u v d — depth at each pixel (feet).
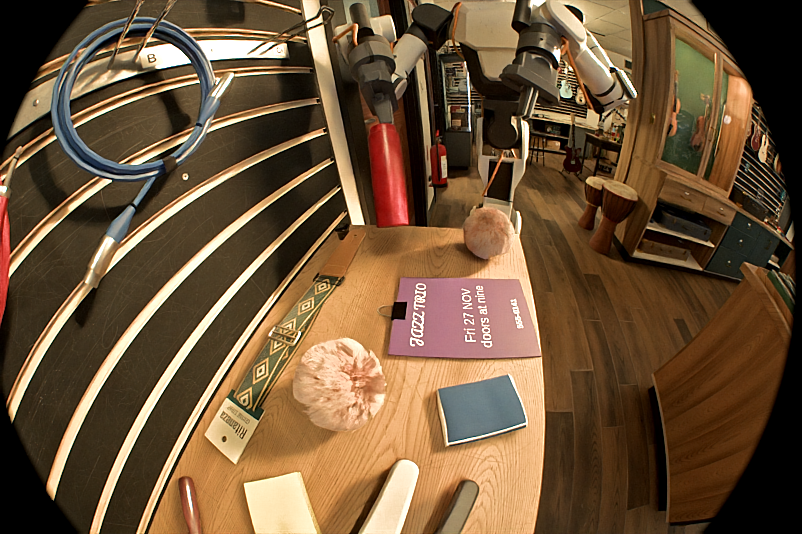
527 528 0.349
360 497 0.529
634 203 3.626
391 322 1.085
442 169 6.021
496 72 1.446
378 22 0.907
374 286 1.288
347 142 1.950
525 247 5.394
